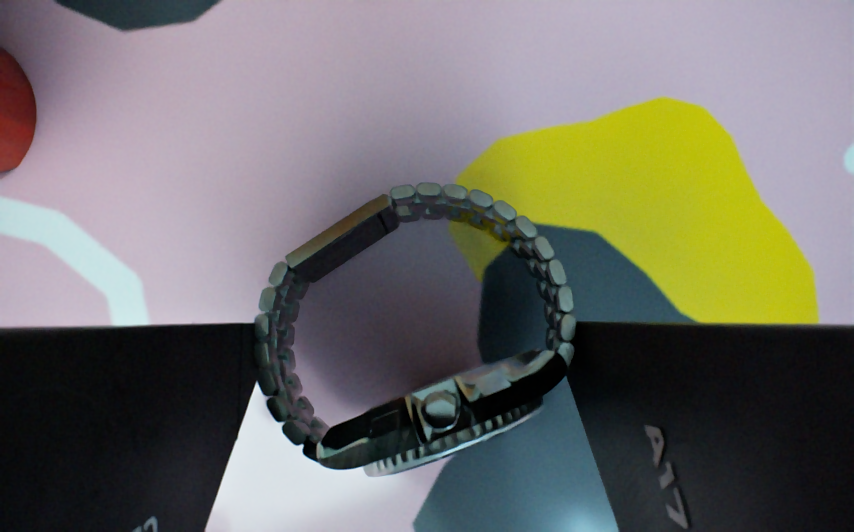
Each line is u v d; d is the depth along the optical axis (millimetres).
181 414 81
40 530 51
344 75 141
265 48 140
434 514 143
